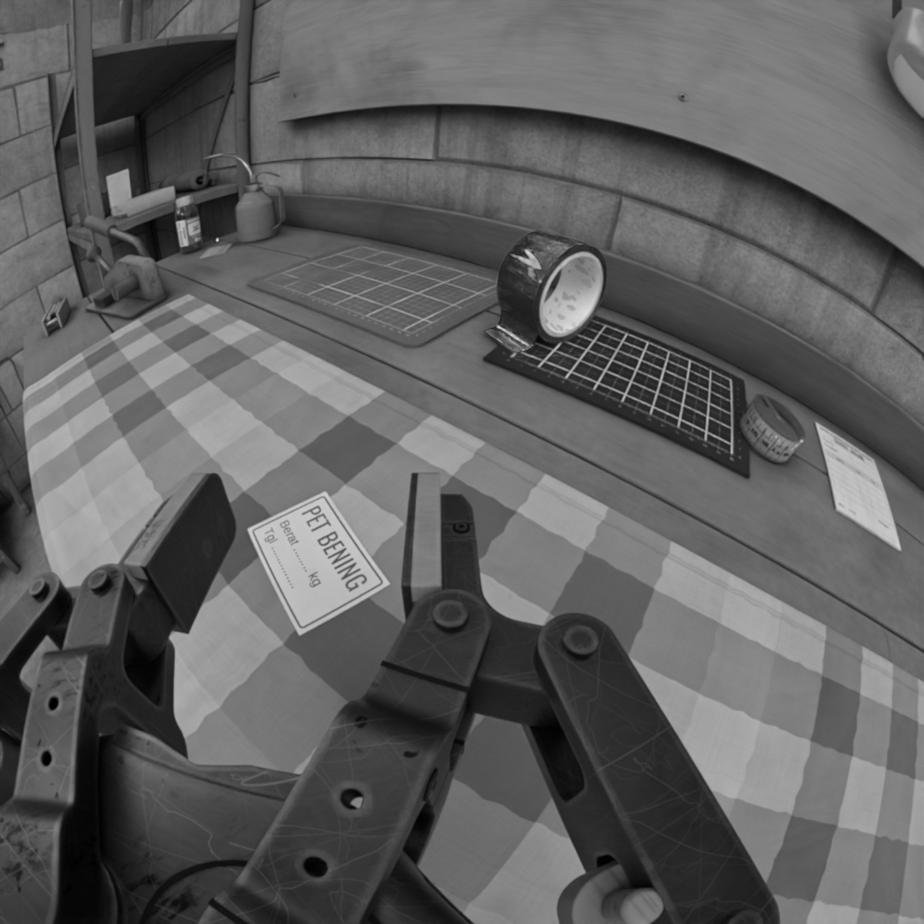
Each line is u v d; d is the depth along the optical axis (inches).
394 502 8.70
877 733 4.19
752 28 5.97
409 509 3.15
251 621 6.31
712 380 14.18
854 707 4.91
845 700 5.12
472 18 11.34
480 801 4.56
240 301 16.08
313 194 24.80
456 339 14.29
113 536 6.90
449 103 15.24
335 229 25.11
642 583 7.66
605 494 9.47
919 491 11.00
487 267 20.77
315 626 6.42
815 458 11.58
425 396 11.63
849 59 4.30
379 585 7.19
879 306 10.18
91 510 7.24
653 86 10.26
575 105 12.58
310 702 5.45
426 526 2.97
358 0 12.21
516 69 12.56
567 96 12.45
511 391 12.20
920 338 9.14
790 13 4.48
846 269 10.54
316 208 24.86
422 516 3.08
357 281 17.72
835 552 8.39
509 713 2.21
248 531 7.64
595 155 14.68
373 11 12.59
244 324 14.32
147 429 9.53
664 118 10.99
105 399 10.38
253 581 6.90
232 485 8.51
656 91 10.35
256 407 10.60
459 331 14.78
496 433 10.72
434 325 14.73
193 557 3.04
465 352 13.66
